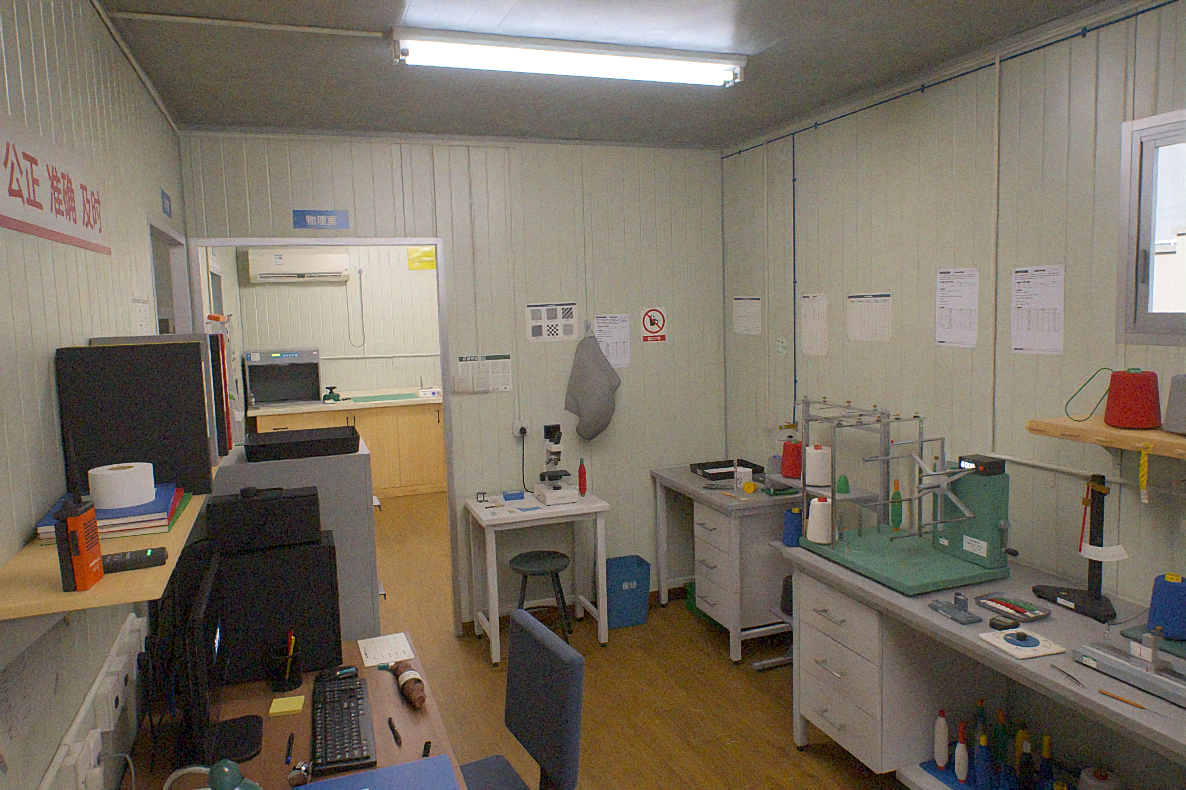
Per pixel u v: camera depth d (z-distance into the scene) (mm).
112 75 2349
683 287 4704
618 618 4439
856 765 3094
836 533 3043
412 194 4140
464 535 4382
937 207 3194
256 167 3882
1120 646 2133
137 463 1511
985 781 2566
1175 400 2200
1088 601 2453
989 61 2918
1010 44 2826
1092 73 2555
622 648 4194
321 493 2510
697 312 4748
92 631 1728
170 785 1132
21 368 1390
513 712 2302
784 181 4153
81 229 1858
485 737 3375
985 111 2949
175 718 2082
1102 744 2671
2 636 1151
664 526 4679
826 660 2982
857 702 2831
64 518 1100
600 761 3174
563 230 4429
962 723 2658
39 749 1351
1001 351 2950
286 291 7830
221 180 3835
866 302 3620
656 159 4580
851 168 3660
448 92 3355
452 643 4320
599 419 4395
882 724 2744
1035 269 2793
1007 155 2872
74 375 1586
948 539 2877
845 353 3783
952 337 3162
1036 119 2753
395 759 1863
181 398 1653
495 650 4011
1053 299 2734
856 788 2951
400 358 8219
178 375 1647
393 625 4588
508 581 4489
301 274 7752
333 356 8029
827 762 3120
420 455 7744
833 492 2947
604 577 4181
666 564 4704
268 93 3282
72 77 1880
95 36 2156
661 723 3443
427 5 2371
